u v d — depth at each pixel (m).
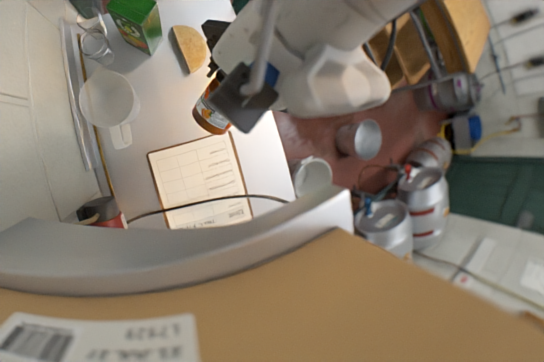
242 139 0.550
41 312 0.067
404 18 1.113
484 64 0.847
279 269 0.082
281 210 0.116
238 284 0.081
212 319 0.061
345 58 0.115
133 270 0.095
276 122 1.431
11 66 0.317
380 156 1.334
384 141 1.362
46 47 0.465
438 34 0.700
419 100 1.358
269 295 0.066
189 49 0.577
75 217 0.361
